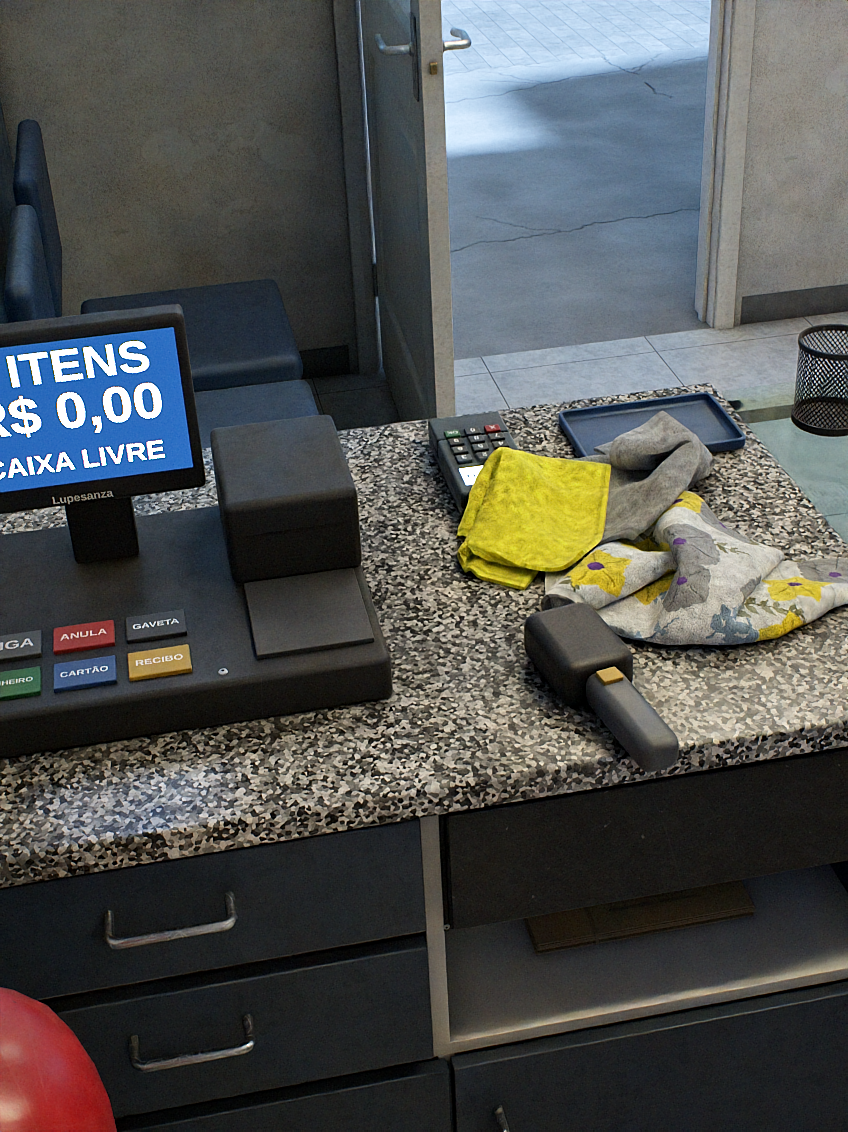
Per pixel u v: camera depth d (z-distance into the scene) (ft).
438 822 4.132
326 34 11.677
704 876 4.363
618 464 5.156
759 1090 4.920
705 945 4.878
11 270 7.806
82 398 4.341
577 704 4.226
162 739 4.201
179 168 11.985
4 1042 2.454
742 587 4.463
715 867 4.353
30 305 7.647
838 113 12.816
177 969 4.152
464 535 4.972
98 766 4.116
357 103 11.954
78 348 4.262
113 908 3.996
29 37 11.275
